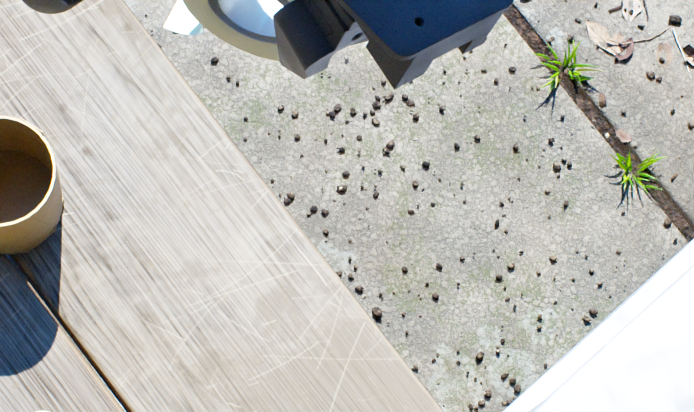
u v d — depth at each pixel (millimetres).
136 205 874
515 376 1689
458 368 1686
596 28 1770
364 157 1722
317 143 1721
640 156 1747
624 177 1732
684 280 911
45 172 869
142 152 880
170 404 855
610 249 1724
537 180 1732
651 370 899
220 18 643
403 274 1701
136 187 876
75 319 860
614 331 1558
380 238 1706
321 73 1733
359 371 866
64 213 870
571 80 1763
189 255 871
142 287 866
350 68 1740
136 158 879
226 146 885
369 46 537
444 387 1681
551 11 1771
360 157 1722
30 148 857
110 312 862
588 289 1713
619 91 1759
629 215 1733
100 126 881
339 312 872
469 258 1710
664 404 896
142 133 882
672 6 1783
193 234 874
